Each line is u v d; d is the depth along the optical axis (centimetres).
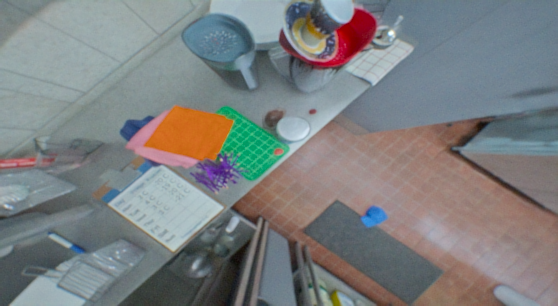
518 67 31.8
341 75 33.4
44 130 31.7
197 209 31.1
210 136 30.8
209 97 33.1
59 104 29.7
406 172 120.7
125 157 32.2
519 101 37.0
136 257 30.7
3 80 22.7
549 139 78.4
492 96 39.5
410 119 66.5
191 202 31.2
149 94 33.2
